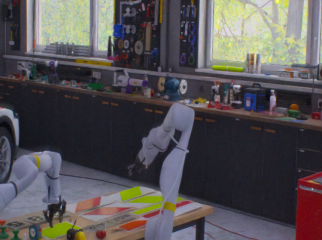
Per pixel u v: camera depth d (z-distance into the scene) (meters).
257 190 7.399
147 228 2.690
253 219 7.280
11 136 8.537
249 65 8.207
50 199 3.264
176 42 8.961
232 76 8.312
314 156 6.849
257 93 7.612
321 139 6.778
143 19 9.284
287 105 7.757
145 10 9.244
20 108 10.690
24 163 2.911
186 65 8.836
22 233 3.582
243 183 7.534
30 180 2.908
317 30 7.560
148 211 4.033
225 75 8.391
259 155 7.349
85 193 8.155
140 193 4.416
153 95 8.889
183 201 4.238
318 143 6.806
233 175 7.631
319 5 7.522
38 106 10.326
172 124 2.755
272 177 7.243
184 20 8.811
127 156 8.916
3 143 8.294
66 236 3.552
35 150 10.461
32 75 10.576
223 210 7.590
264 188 7.329
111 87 9.519
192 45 8.719
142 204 4.180
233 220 7.224
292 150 7.036
